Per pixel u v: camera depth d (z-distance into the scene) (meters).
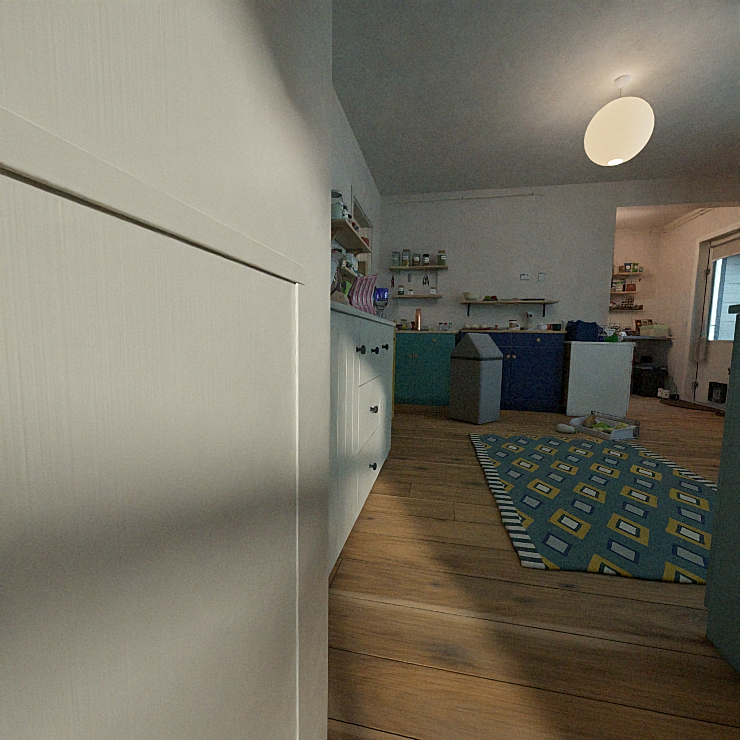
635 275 5.672
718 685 0.810
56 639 0.156
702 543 1.378
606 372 3.647
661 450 2.592
